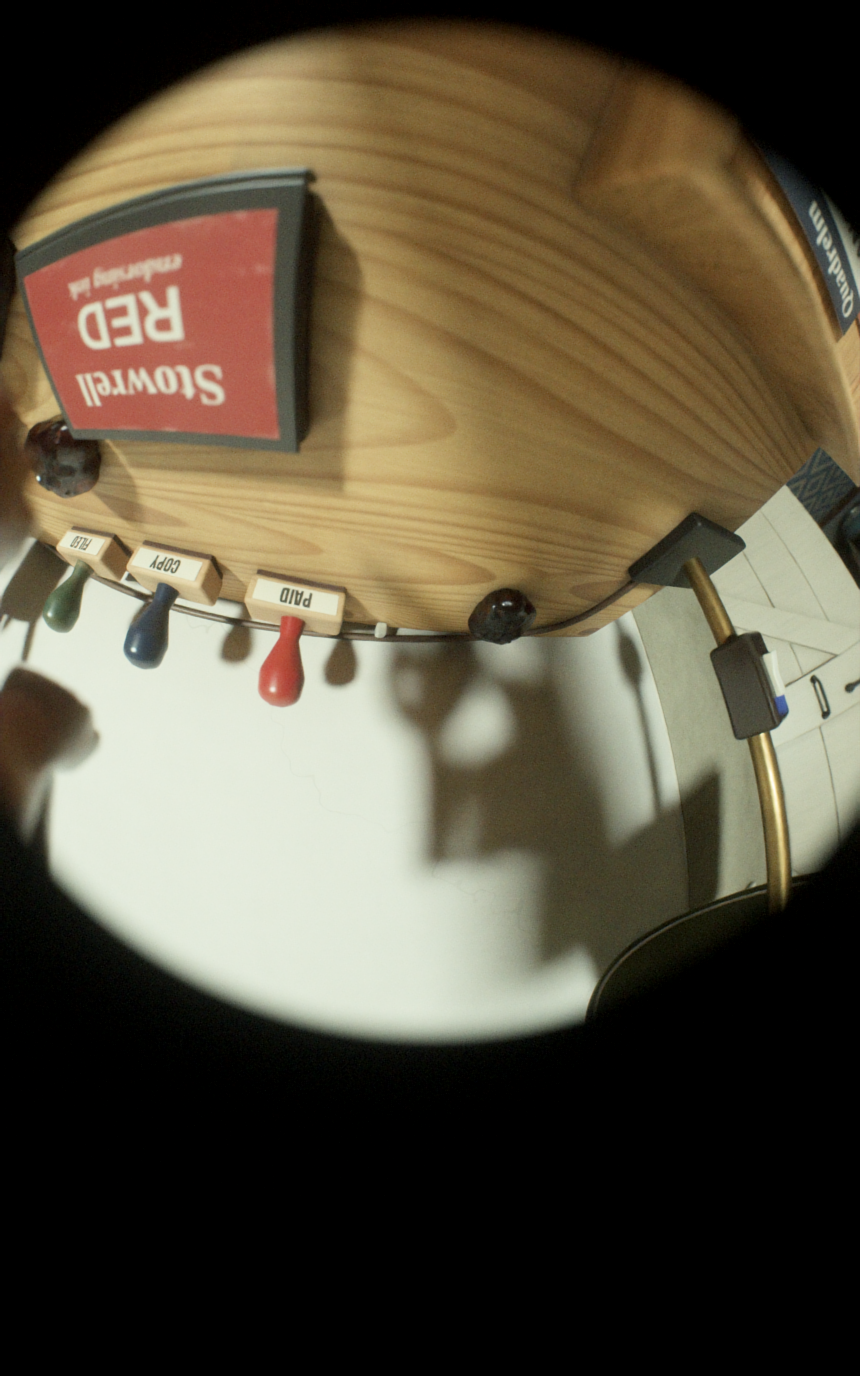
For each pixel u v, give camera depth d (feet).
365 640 0.733
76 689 0.362
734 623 1.734
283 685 0.418
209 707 0.514
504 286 0.201
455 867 0.424
